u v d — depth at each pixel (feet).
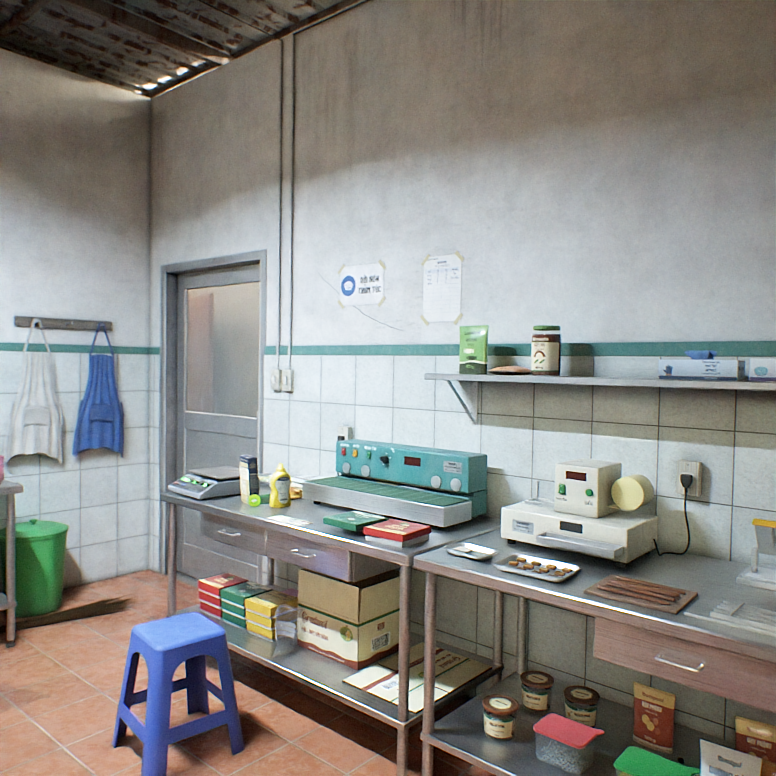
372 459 10.068
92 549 14.593
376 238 10.889
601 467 7.507
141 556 15.461
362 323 11.120
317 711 9.328
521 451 9.185
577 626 8.693
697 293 7.705
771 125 7.191
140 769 7.936
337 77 11.406
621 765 6.363
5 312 13.157
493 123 9.429
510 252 9.285
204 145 13.950
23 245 13.360
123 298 14.952
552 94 8.838
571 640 8.750
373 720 9.115
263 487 11.359
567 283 8.743
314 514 9.378
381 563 8.591
